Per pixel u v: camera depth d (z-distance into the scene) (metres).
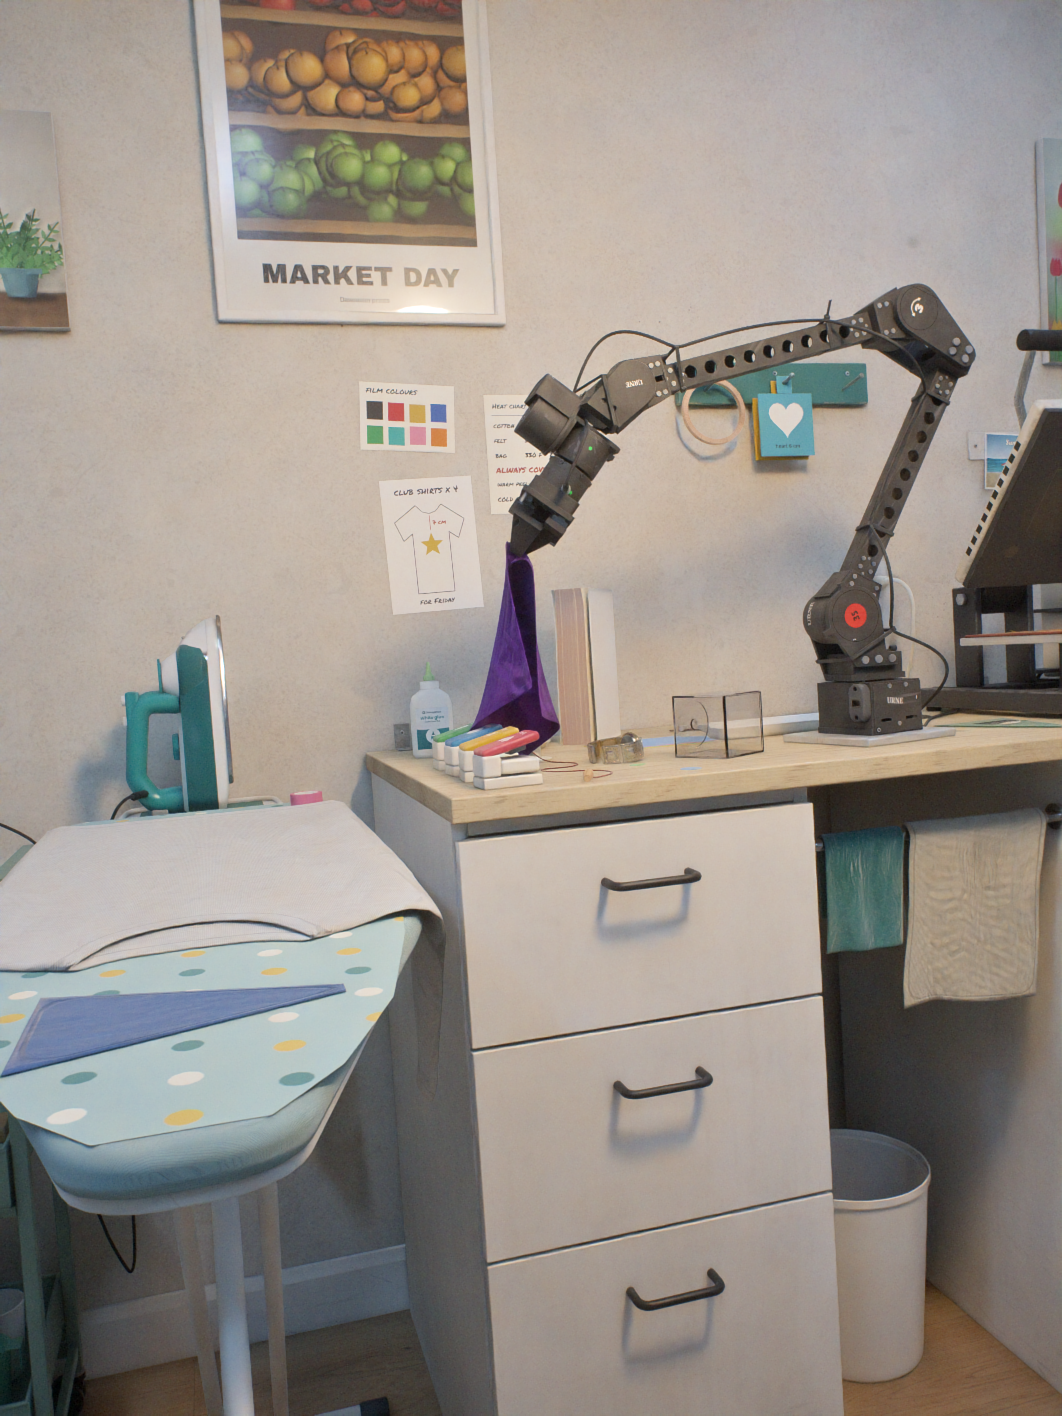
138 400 1.668
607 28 1.841
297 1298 1.765
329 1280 1.778
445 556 1.799
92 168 1.639
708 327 1.908
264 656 1.730
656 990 1.228
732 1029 1.254
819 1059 1.285
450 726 1.606
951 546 2.052
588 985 1.206
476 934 1.171
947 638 2.056
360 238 1.738
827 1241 1.296
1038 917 1.421
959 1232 1.708
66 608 1.651
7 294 1.597
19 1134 1.331
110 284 1.652
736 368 1.385
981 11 2.029
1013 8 2.046
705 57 1.889
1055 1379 1.526
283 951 0.737
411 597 1.787
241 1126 0.463
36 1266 1.341
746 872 1.252
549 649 1.853
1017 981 1.413
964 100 2.026
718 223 1.906
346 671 1.765
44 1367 1.348
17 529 1.630
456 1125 1.279
